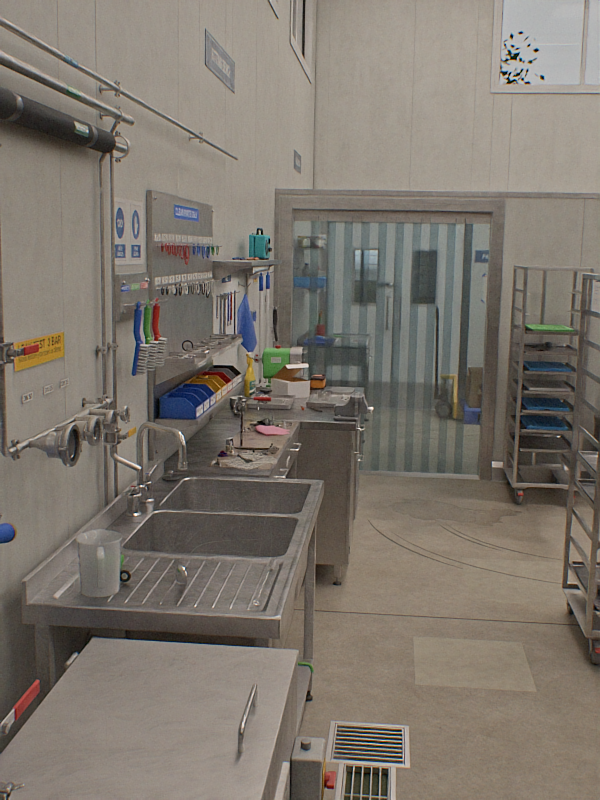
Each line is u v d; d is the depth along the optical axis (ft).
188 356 12.702
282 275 24.183
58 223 8.718
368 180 34.157
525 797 10.172
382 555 18.238
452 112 33.479
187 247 13.251
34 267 8.177
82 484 9.665
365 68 33.544
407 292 34.656
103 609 7.573
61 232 8.805
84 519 9.766
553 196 23.209
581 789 10.341
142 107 11.404
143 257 11.694
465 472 25.275
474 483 24.083
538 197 23.250
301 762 6.755
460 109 33.435
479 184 33.779
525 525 20.429
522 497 22.109
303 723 11.693
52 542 8.852
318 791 6.778
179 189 13.484
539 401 22.830
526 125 33.291
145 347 10.709
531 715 11.996
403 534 19.621
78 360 9.410
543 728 11.669
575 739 11.414
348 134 33.970
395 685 12.768
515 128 33.345
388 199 23.605
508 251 23.545
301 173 30.186
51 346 8.624
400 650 13.896
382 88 33.594
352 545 18.825
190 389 13.131
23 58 7.770
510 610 15.534
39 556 8.531
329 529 16.360
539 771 10.691
